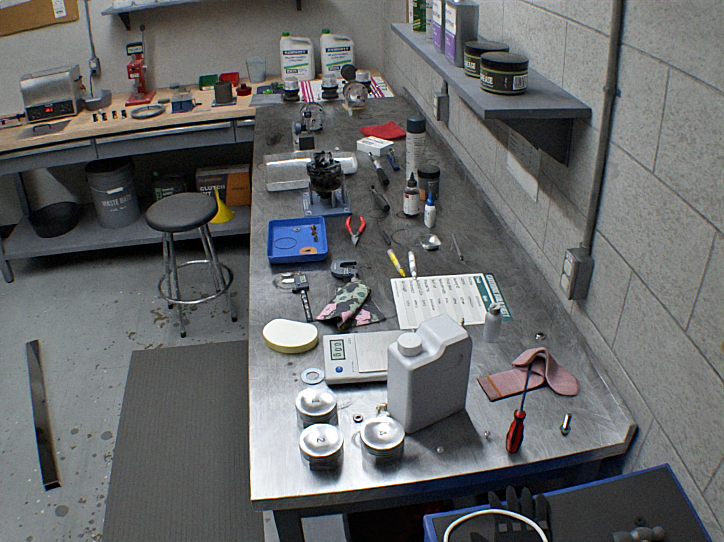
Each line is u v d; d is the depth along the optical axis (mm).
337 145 2436
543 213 1526
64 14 3126
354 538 1705
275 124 2719
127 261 3528
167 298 2833
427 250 1761
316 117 2520
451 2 1403
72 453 2267
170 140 3061
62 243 3341
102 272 3432
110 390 2593
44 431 2310
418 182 2007
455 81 1341
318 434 1126
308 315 1512
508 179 1754
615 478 962
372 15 3445
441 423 1202
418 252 1753
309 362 1371
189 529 1983
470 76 1371
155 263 3498
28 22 3103
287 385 1309
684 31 824
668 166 944
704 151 835
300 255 1703
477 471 1094
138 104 3211
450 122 2303
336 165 1929
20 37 3152
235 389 2600
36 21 3111
